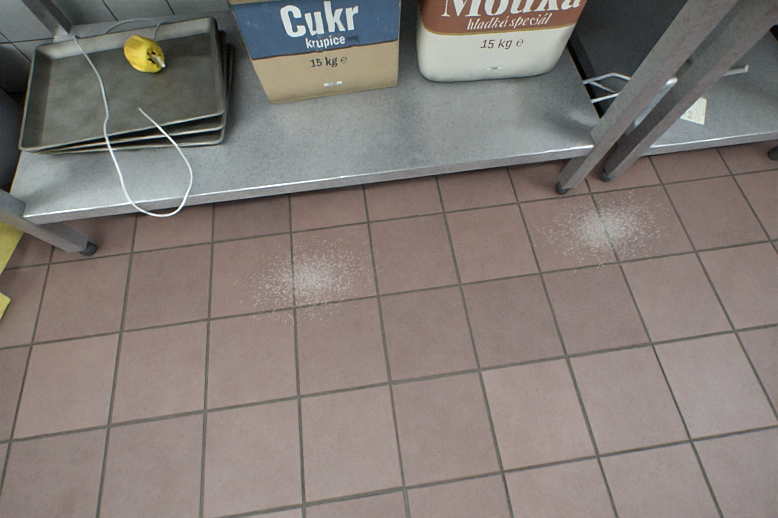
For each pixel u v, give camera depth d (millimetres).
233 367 798
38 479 721
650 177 975
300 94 801
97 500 707
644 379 785
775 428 748
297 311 844
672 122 758
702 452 732
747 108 882
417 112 806
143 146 748
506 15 693
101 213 741
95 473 724
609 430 748
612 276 872
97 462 731
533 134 782
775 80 915
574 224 924
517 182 971
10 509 703
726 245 901
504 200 951
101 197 729
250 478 720
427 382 785
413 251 899
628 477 717
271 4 616
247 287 867
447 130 787
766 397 771
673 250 896
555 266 882
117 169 715
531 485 713
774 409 762
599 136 752
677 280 867
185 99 763
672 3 1024
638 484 712
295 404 770
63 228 809
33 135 721
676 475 718
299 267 885
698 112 876
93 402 773
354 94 826
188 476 722
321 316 840
